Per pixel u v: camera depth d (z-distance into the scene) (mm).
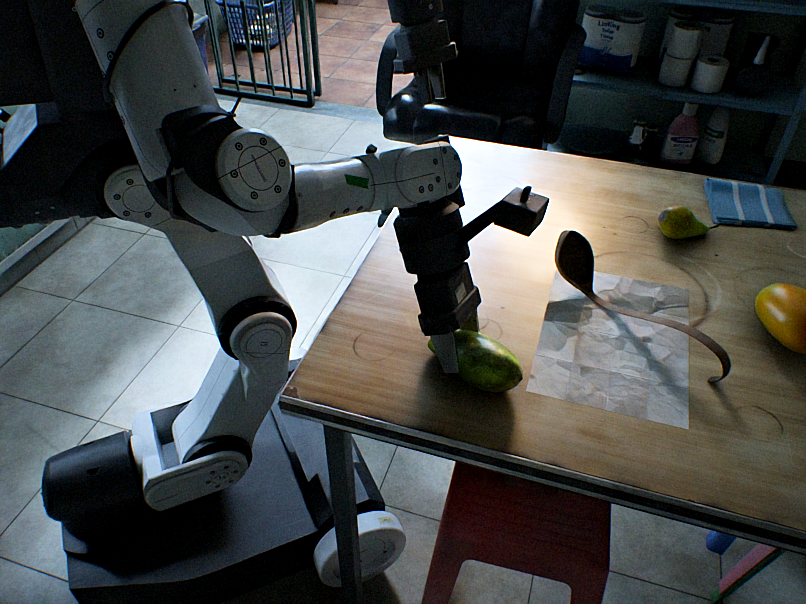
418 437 853
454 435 841
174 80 592
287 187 642
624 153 2668
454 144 1430
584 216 1221
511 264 1111
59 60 762
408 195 759
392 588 1457
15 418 1810
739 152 2679
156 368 1953
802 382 913
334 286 2244
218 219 667
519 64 2274
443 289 838
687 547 1533
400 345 963
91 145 876
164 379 1920
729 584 1357
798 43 2416
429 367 931
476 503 1108
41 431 1777
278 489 1449
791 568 1496
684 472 801
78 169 906
